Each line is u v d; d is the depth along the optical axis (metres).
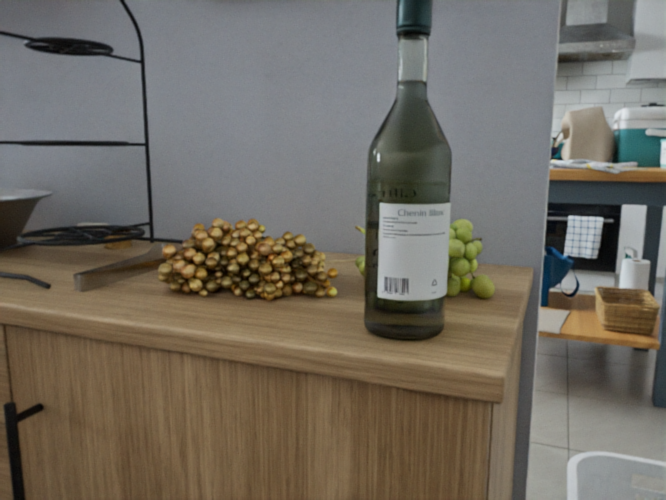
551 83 0.785
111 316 0.577
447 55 0.830
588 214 3.836
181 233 1.058
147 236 1.089
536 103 0.796
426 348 0.487
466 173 0.847
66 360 0.617
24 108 1.152
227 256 0.662
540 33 0.780
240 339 0.514
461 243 0.618
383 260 0.494
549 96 0.788
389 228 0.486
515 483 0.896
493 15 0.798
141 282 0.725
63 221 1.163
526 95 0.799
